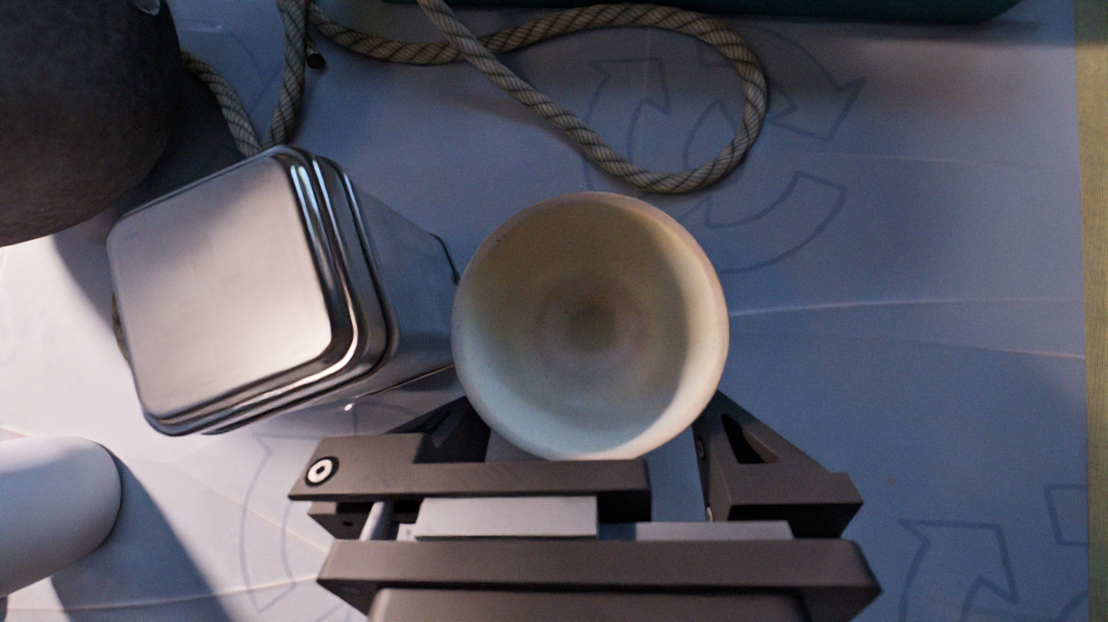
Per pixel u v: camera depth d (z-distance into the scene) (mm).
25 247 229
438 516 83
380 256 123
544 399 164
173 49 182
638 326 179
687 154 195
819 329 181
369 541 79
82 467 191
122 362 215
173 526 202
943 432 172
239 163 107
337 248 102
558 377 179
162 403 98
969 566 166
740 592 66
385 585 75
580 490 81
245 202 102
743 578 64
